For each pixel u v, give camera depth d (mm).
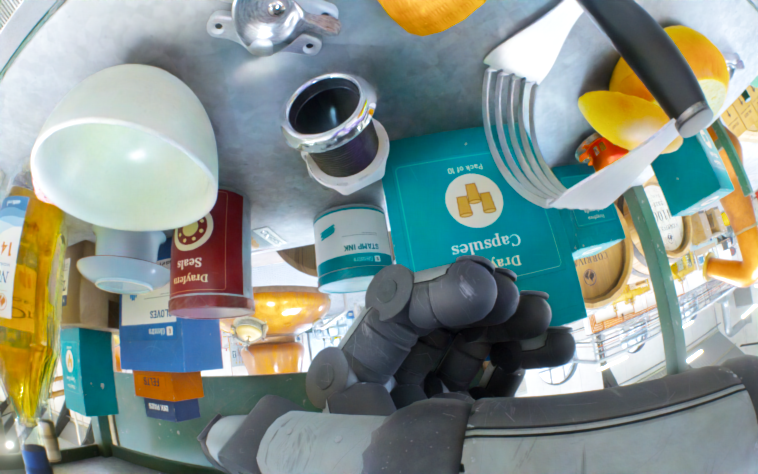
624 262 671
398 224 234
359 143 177
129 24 95
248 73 161
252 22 117
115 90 84
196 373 352
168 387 301
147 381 310
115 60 111
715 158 196
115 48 104
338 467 57
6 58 360
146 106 94
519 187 171
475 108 230
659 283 395
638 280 889
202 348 345
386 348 115
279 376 500
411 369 139
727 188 184
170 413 294
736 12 72
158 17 101
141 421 469
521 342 151
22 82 75
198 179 177
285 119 163
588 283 674
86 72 106
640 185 441
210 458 92
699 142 195
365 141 181
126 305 328
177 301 224
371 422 68
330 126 211
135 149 162
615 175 123
